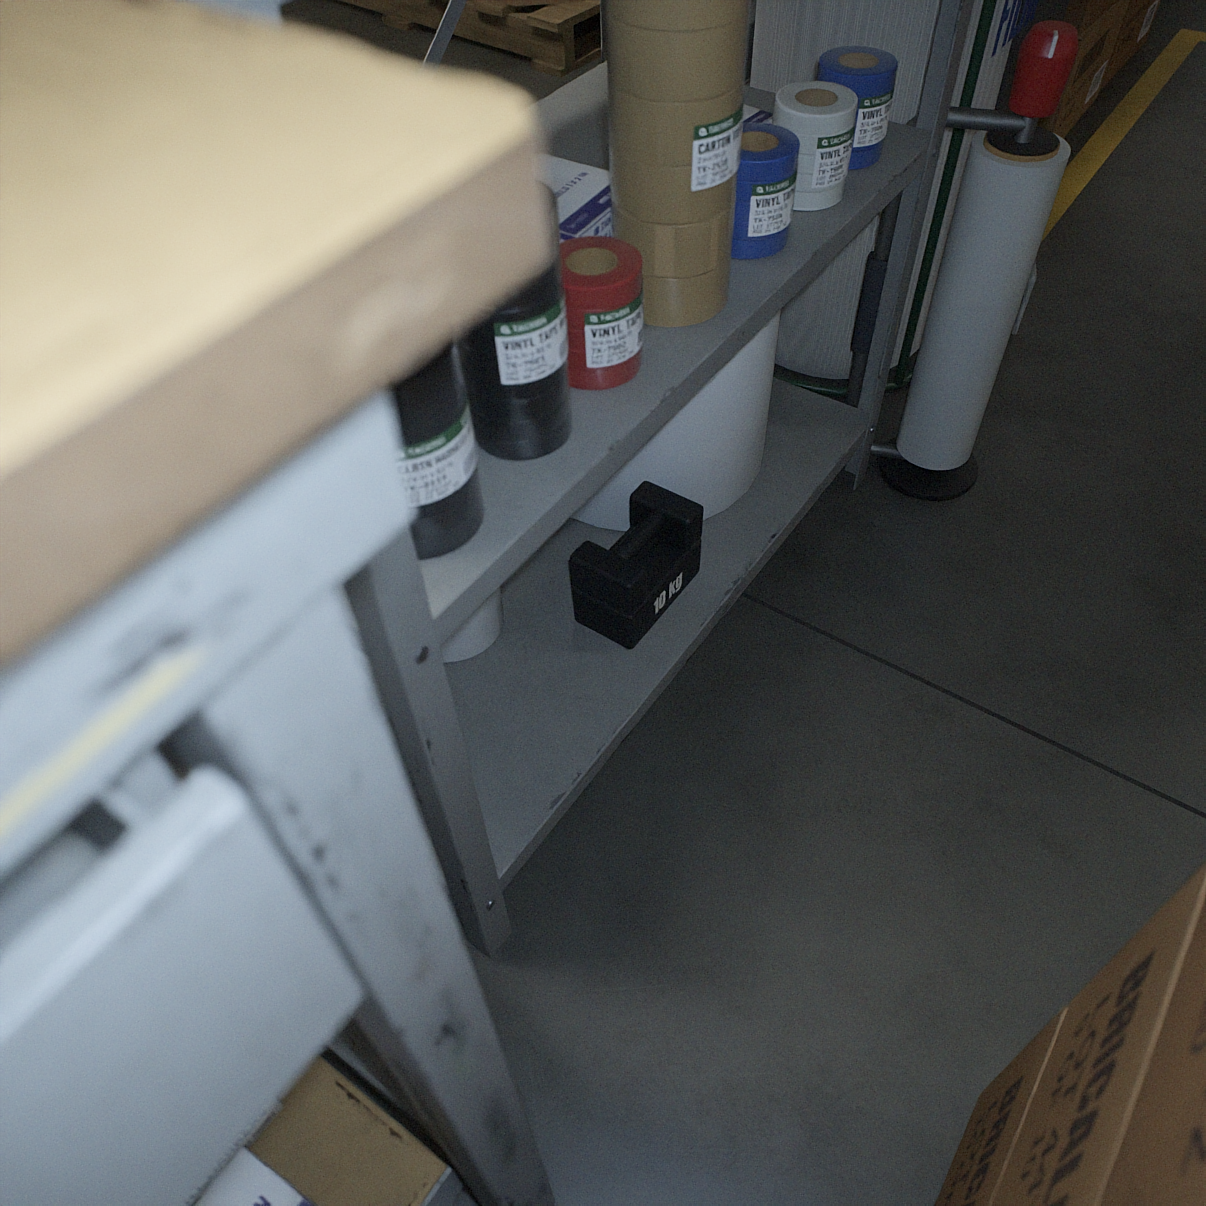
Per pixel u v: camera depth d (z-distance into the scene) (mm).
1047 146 1114
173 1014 223
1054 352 1694
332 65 187
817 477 1328
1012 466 1508
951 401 1348
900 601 1338
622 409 799
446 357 596
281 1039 270
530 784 1031
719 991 1004
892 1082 944
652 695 1113
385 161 161
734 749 1192
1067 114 2130
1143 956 595
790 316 1579
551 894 1077
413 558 605
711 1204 882
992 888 1068
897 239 1219
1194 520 1423
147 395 135
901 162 1063
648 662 1131
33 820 195
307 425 162
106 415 131
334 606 249
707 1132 920
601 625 1140
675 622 1169
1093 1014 648
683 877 1086
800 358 1629
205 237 146
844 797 1145
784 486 1318
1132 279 1835
